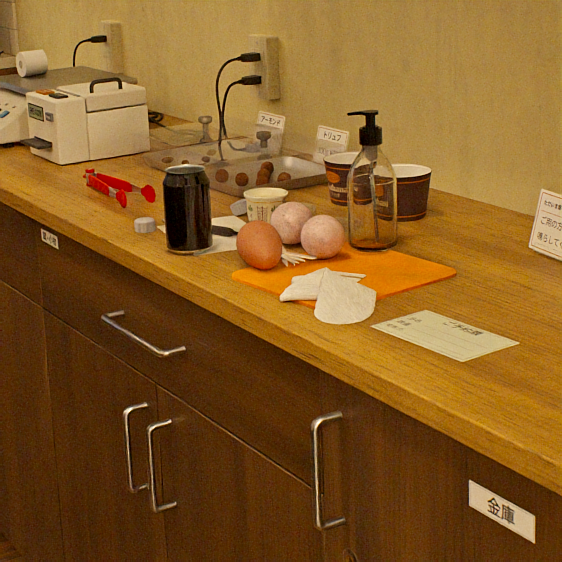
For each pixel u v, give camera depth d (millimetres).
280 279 1675
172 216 1804
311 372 1489
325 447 1489
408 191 1909
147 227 1946
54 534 2381
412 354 1405
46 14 3449
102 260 1973
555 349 1396
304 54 2394
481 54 1968
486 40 1954
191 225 1800
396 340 1449
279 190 1930
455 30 2012
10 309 2391
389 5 2147
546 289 1591
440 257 1744
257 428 1625
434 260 1732
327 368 1442
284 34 2442
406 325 1492
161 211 2068
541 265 1685
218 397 1706
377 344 1440
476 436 1228
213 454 1747
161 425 1843
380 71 2198
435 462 1306
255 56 2475
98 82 2455
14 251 2319
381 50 2186
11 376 2450
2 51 3737
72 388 2175
